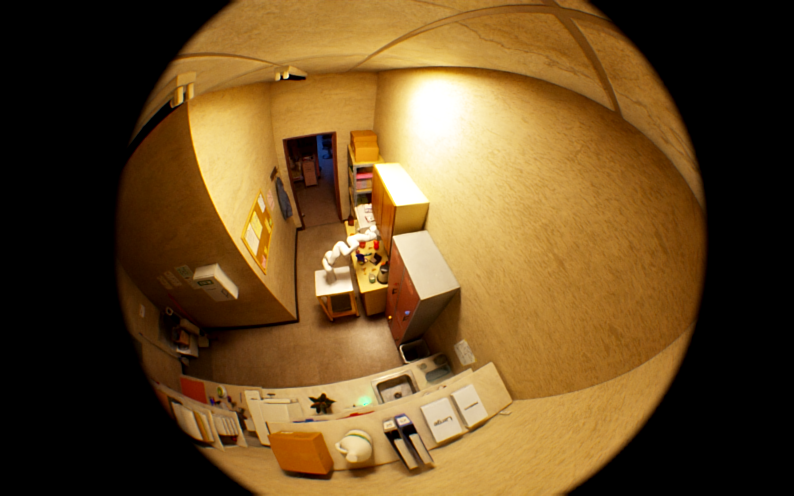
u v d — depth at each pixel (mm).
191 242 833
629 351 221
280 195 2421
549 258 621
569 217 512
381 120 2313
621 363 237
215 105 557
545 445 209
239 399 808
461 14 161
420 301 1180
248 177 1416
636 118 117
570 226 513
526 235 721
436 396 801
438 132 1176
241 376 1478
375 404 1256
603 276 392
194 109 339
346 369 2112
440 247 1469
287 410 813
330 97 2133
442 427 620
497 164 792
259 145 1640
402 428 644
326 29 243
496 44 274
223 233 996
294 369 1906
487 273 1004
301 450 337
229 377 1352
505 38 216
